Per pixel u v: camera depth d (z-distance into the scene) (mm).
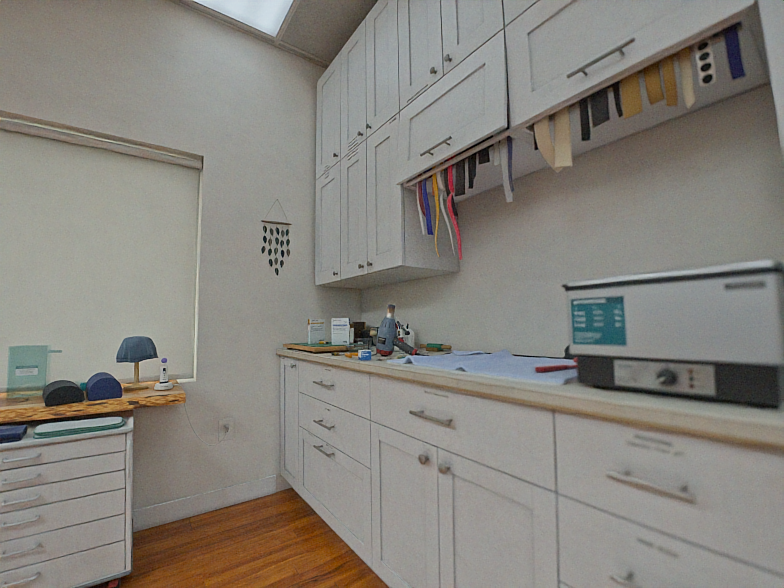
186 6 2042
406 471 1180
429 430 1085
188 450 1914
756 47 787
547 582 754
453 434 1003
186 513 1871
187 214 2071
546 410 777
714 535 532
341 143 2162
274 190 2316
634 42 855
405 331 1913
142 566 1471
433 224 1757
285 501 2060
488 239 1705
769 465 487
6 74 1559
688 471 565
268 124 2321
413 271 1811
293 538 1692
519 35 1135
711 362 587
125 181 1894
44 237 1676
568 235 1381
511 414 850
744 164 960
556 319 1411
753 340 539
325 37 2325
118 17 1843
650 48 826
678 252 1086
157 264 1962
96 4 1785
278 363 2252
